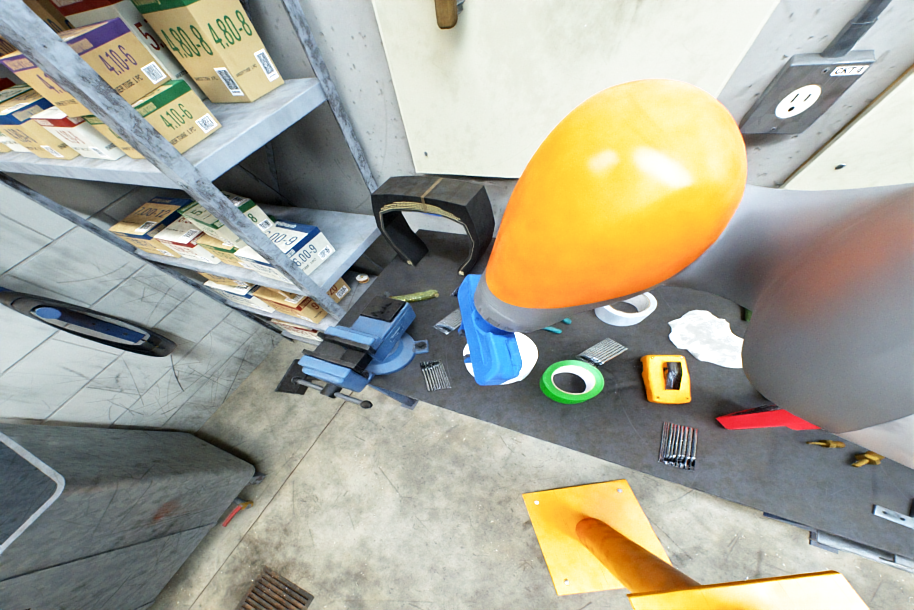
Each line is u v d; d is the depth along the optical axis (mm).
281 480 1408
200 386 1519
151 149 390
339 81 577
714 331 555
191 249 838
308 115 673
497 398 582
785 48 360
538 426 542
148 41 504
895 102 352
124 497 834
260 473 1427
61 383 1054
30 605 747
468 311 374
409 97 533
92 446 942
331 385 547
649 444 498
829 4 322
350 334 526
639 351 584
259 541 1287
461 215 556
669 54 377
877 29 327
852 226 103
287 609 1147
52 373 1023
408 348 649
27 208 832
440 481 1293
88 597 871
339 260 814
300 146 770
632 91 114
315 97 549
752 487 447
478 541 1159
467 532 1181
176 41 481
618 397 545
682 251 144
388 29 449
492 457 1308
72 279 967
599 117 119
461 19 411
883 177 420
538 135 521
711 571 1010
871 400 78
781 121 398
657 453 490
